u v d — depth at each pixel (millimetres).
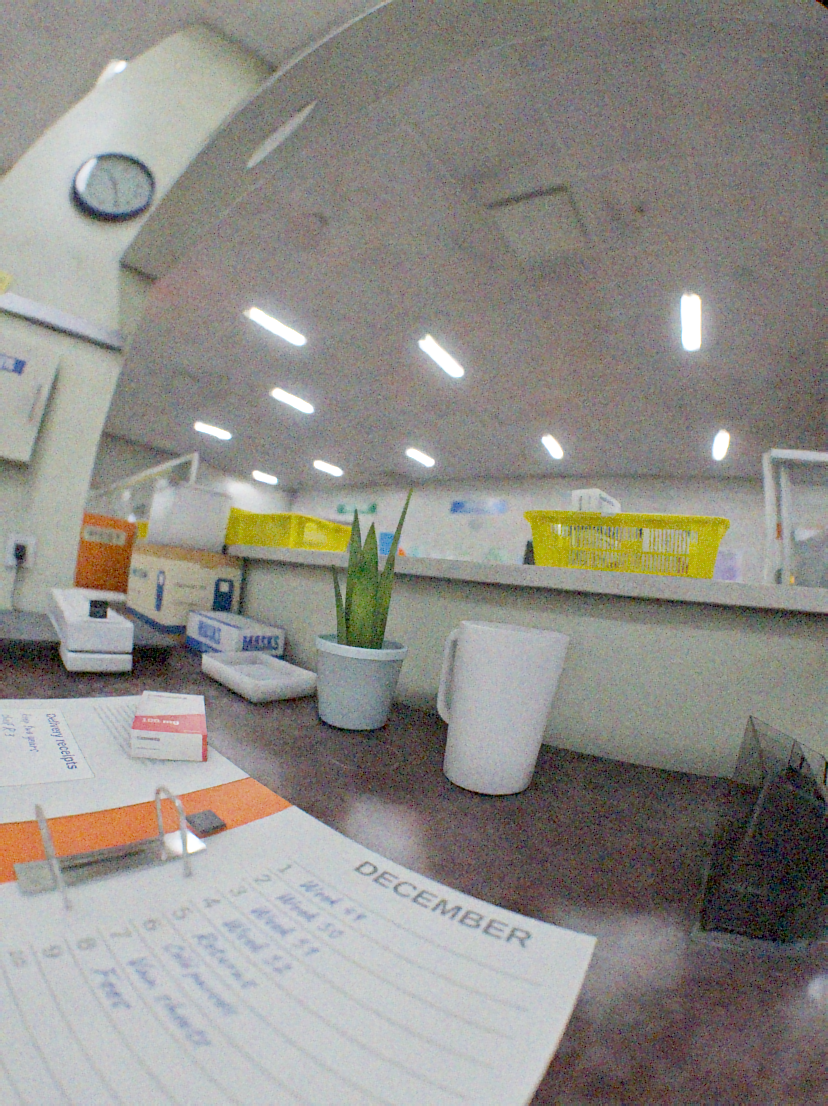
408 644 677
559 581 504
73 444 839
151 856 178
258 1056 70
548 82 773
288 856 223
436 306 2633
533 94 856
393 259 2168
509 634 361
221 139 469
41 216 551
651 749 432
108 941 103
